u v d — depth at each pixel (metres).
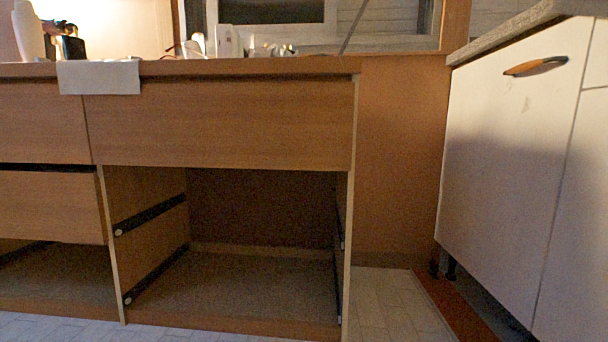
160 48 0.995
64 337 0.705
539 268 0.532
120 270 0.722
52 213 0.676
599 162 0.422
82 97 0.607
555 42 0.506
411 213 1.024
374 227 1.051
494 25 0.870
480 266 0.726
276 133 0.570
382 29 1.049
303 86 0.544
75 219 0.671
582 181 0.449
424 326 0.756
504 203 0.637
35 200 0.674
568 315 0.469
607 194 0.409
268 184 1.031
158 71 0.569
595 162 0.428
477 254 0.741
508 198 0.624
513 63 0.616
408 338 0.712
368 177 1.015
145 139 0.607
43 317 0.777
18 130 0.640
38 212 0.680
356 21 0.718
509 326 0.759
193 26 1.040
